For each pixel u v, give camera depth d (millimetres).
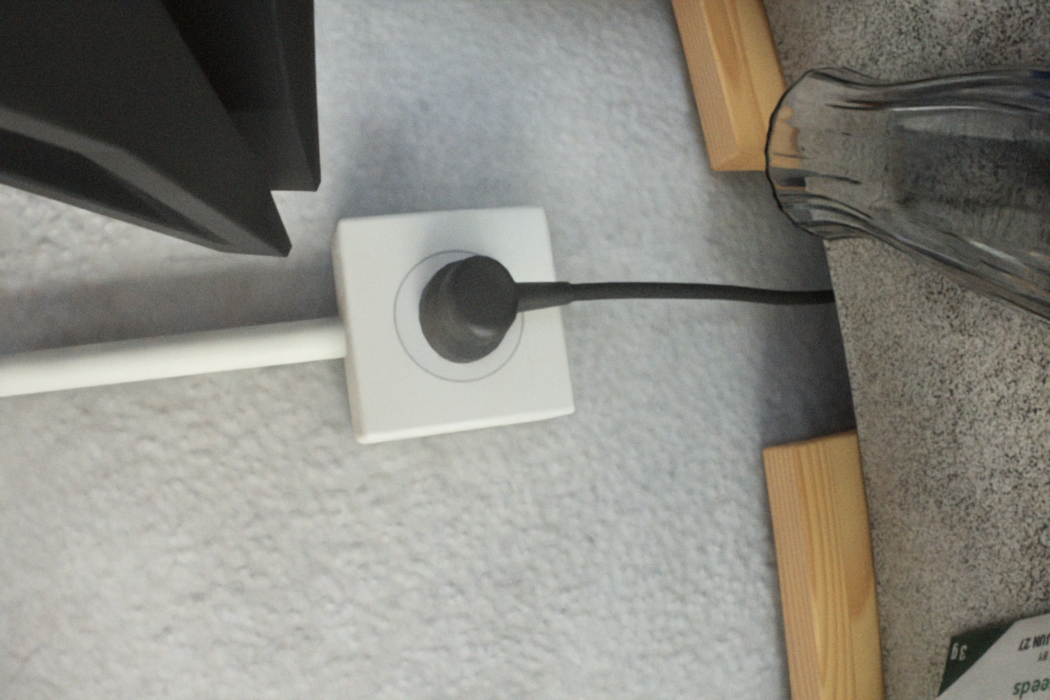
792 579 365
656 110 408
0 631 287
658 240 396
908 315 327
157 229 87
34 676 288
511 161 380
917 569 332
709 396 393
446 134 373
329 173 355
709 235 405
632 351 384
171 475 319
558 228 381
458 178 371
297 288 344
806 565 354
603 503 369
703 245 403
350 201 356
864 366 357
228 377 331
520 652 350
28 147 70
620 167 396
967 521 303
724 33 380
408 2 378
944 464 314
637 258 391
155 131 58
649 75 410
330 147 356
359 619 333
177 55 58
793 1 366
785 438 401
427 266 326
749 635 383
